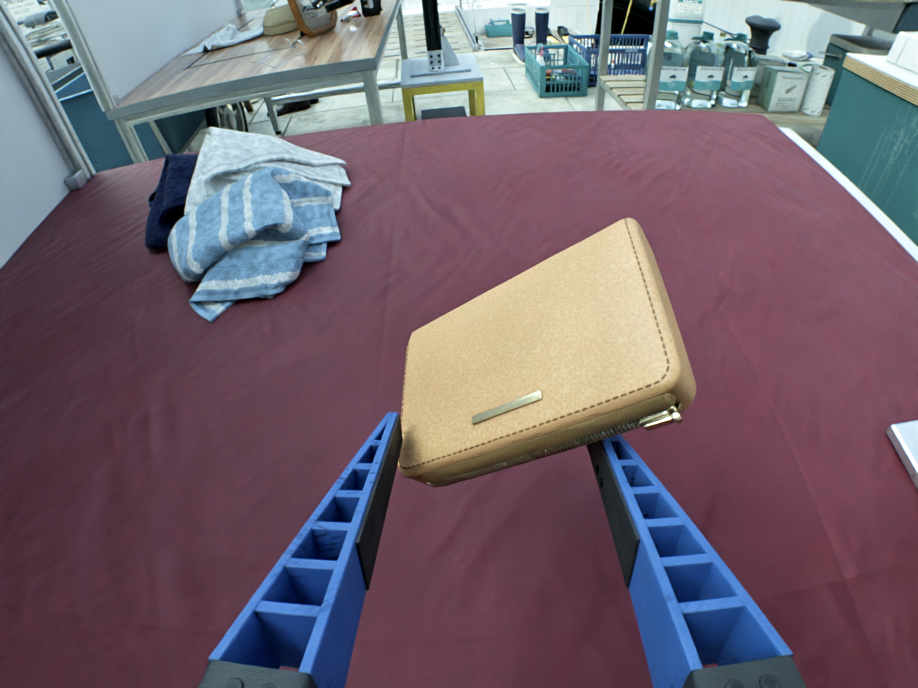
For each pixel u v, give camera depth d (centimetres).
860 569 26.1
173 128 185.8
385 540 31.5
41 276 57.7
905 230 71.3
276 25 157.7
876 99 71.8
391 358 42.4
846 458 31.8
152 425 39.1
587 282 17.7
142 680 25.1
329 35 147.9
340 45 135.5
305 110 291.3
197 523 32.8
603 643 25.9
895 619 23.6
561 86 271.7
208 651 26.6
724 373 38.5
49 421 40.1
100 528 32.6
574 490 32.9
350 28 152.5
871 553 26.7
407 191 61.8
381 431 18.6
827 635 23.9
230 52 150.4
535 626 27.0
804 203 55.5
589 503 32.1
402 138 73.4
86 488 35.0
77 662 25.7
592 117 74.9
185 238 50.5
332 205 56.7
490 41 472.9
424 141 71.9
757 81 203.0
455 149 69.2
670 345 14.5
